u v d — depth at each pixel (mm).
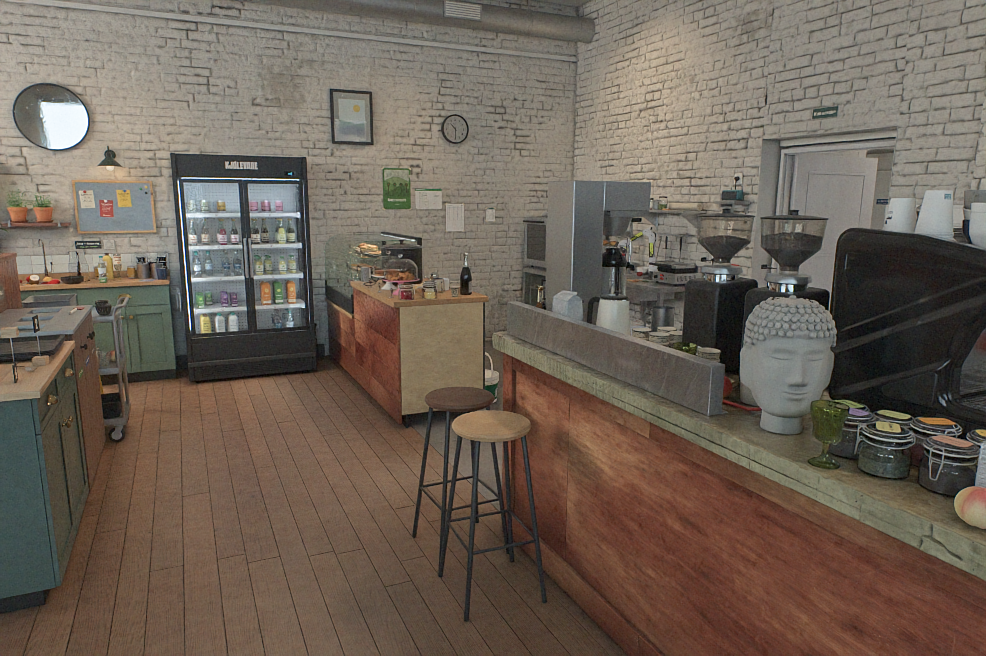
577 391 2604
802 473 1600
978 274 1575
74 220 5897
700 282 2438
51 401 2750
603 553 2555
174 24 5946
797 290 2129
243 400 5473
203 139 6209
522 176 7634
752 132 5419
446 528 2870
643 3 6519
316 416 5083
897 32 4291
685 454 2055
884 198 8734
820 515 1623
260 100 6347
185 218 5668
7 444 2536
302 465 4151
